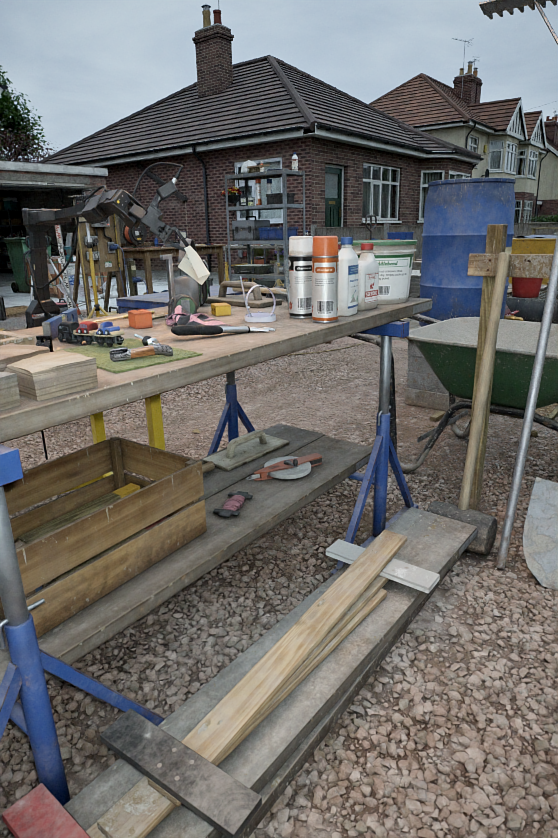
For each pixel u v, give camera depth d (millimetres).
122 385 898
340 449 1960
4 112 32553
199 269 1415
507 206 2858
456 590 1626
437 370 2244
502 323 2539
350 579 1367
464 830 972
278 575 1726
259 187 6543
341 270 1475
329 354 4740
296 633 1196
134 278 6475
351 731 1177
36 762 909
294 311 1492
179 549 1366
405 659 1368
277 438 2042
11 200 15856
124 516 1202
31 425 783
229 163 13422
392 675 1326
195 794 844
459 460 2532
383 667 1348
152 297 3963
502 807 1010
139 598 1185
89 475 1503
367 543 1826
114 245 6137
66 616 1117
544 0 1677
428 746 1144
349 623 1290
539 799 1019
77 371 848
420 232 10938
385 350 1661
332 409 3290
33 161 23362
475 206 2822
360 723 1195
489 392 1926
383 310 1606
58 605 1097
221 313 1569
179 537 1360
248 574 1737
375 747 1145
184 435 2926
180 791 850
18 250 10237
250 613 1557
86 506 1411
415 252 11108
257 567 1777
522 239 4504
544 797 1030
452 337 2524
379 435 1745
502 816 990
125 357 1031
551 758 1103
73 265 9509
